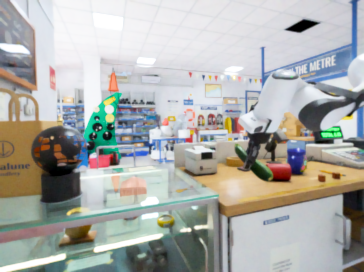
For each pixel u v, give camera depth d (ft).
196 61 22.668
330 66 13.069
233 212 2.231
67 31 14.973
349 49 12.015
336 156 4.158
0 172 2.292
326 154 4.350
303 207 2.619
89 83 20.199
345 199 3.290
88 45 17.620
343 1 11.759
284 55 21.126
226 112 31.815
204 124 31.241
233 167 4.084
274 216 2.449
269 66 25.206
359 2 11.885
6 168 2.304
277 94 1.806
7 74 4.253
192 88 30.696
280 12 12.833
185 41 17.107
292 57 21.838
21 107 5.174
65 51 18.946
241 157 2.473
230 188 2.779
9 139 2.305
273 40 17.200
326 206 2.774
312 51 20.069
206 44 17.837
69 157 2.119
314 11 12.823
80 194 2.325
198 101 31.087
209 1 11.545
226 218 2.285
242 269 2.295
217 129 30.746
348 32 15.887
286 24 14.419
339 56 12.545
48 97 7.826
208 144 4.384
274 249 2.456
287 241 2.531
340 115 1.713
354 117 11.768
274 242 2.456
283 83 1.755
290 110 1.985
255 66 25.105
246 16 13.289
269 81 1.845
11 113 2.687
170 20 13.593
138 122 27.152
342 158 4.051
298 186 2.816
